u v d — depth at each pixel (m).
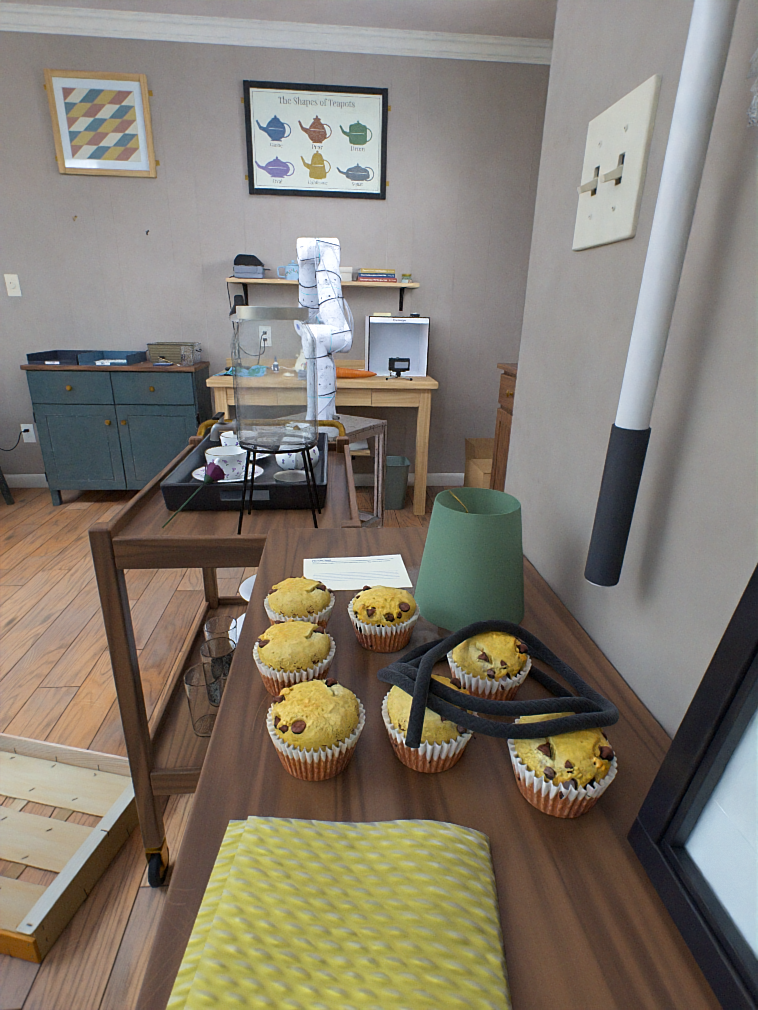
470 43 2.796
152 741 1.061
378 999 0.240
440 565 0.533
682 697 0.397
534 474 0.683
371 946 0.261
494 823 0.334
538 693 0.450
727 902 0.264
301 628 0.446
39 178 2.873
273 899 0.282
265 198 2.991
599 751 0.334
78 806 1.243
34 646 1.833
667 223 0.341
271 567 0.660
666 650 0.416
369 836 0.315
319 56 2.789
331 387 2.370
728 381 0.349
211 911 0.277
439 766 0.366
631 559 0.463
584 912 0.285
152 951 0.264
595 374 0.523
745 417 0.334
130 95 2.771
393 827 0.317
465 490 0.585
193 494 0.964
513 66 2.872
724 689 0.269
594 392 0.526
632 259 0.458
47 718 1.515
